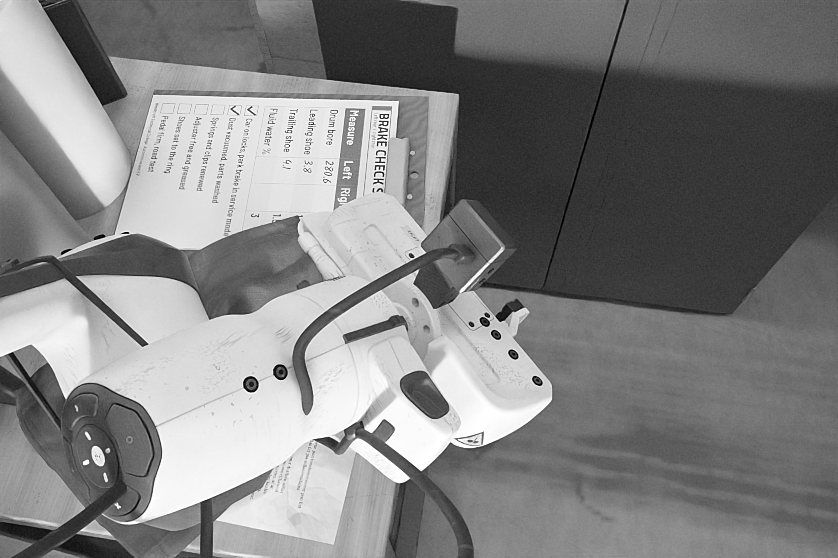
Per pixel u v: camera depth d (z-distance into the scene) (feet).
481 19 3.289
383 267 1.638
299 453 2.256
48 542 0.943
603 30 3.240
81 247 1.439
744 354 5.341
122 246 1.433
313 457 2.249
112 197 2.679
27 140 2.267
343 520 2.163
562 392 5.227
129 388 1.107
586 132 3.858
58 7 2.494
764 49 3.200
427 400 1.383
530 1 3.160
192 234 2.609
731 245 4.594
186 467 1.109
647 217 4.462
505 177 4.318
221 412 1.142
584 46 3.338
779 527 4.783
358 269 1.632
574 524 4.809
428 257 1.326
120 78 2.975
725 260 4.759
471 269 1.463
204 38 6.874
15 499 2.205
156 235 2.608
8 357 1.375
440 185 2.710
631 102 3.610
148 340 1.397
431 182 2.717
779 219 4.278
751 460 4.986
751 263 4.744
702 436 5.067
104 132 2.528
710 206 4.267
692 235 4.561
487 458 5.017
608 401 5.192
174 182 2.714
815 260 5.691
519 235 4.868
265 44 5.745
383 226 1.733
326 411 1.320
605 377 5.274
